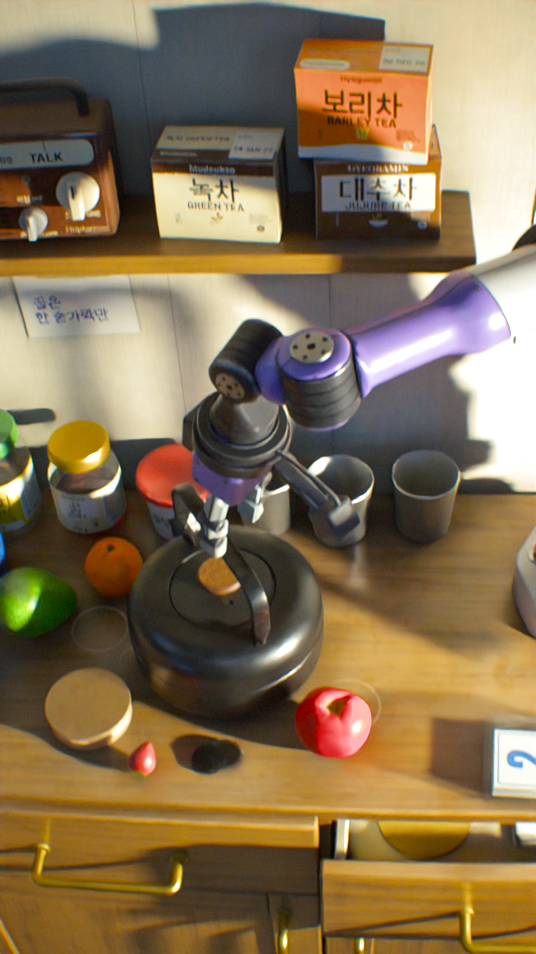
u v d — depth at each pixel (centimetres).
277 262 96.3
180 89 96.7
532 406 117.7
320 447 124.3
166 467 121.6
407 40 91.7
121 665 113.2
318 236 96.6
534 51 91.2
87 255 97.8
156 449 123.3
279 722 107.5
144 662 106.5
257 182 93.2
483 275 78.0
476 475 125.2
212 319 113.6
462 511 123.9
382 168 91.6
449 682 109.2
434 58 92.6
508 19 89.5
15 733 108.5
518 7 88.7
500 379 115.7
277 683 104.5
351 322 112.5
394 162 91.2
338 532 83.0
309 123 90.0
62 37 94.0
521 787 98.9
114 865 109.3
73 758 106.2
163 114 98.5
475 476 125.3
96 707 107.4
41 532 126.0
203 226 97.2
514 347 112.7
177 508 109.2
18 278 111.8
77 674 110.1
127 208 102.5
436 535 120.8
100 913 119.0
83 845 106.9
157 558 110.0
